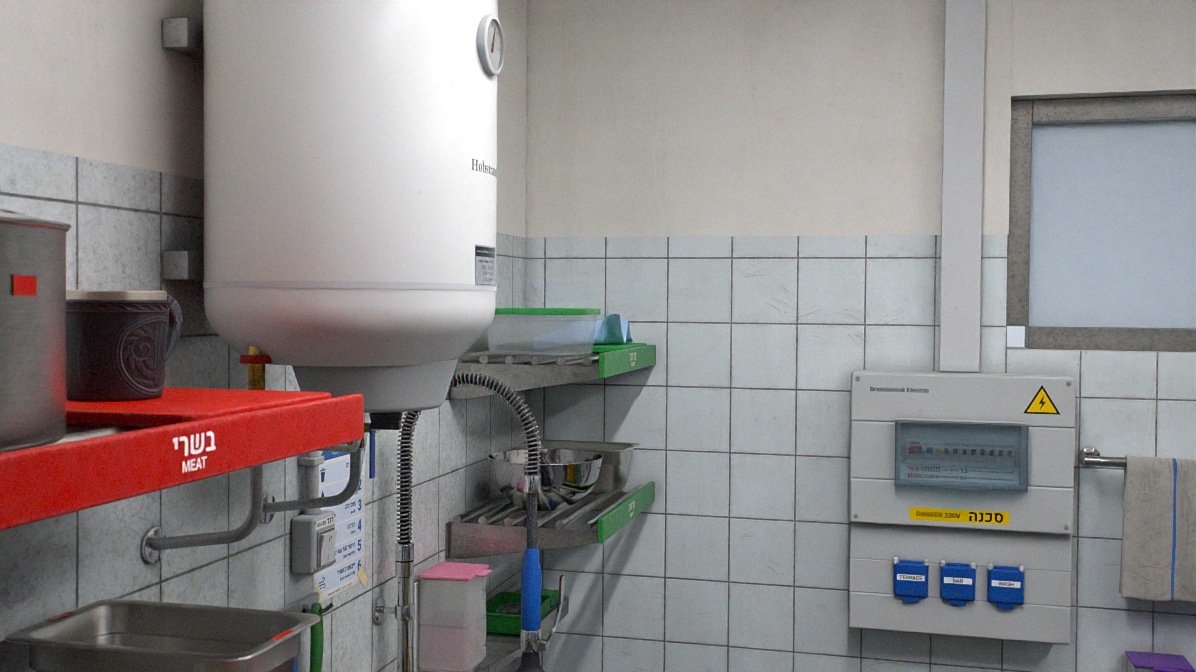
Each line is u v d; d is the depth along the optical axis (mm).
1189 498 2406
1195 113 2517
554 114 2813
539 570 1965
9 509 749
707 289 2727
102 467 835
